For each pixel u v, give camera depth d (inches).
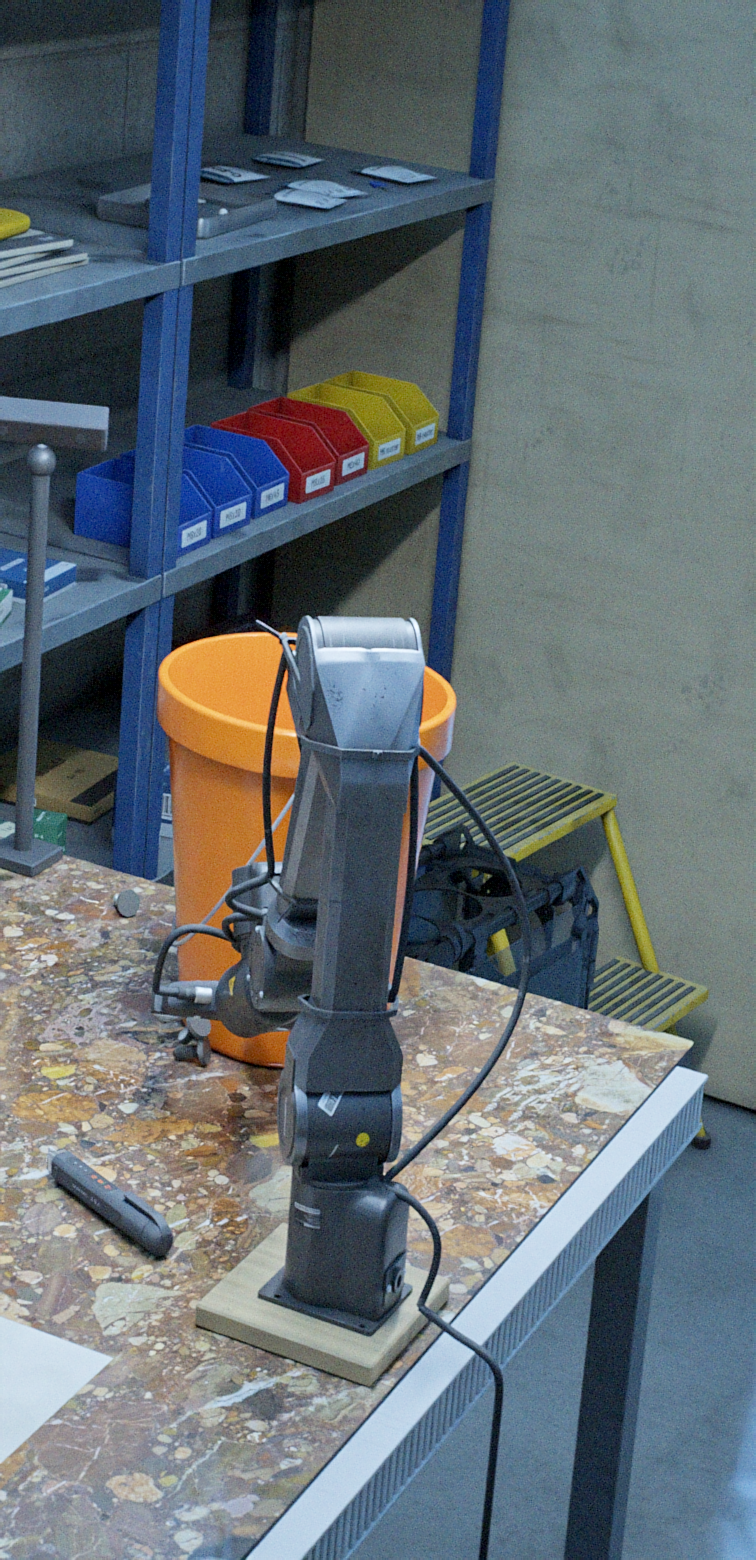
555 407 190.16
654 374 186.64
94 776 171.51
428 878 165.68
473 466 193.66
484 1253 91.69
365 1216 84.94
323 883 83.63
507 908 161.03
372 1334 85.18
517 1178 96.42
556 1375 162.86
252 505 166.66
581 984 170.20
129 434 181.18
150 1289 87.64
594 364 188.32
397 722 82.45
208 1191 93.46
